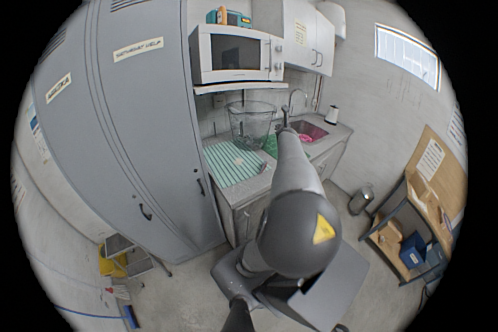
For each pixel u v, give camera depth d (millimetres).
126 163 346
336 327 330
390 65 398
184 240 803
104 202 341
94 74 134
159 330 409
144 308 554
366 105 940
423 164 403
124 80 212
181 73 299
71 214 457
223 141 919
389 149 844
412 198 398
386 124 790
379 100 757
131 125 299
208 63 382
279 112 1239
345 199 1526
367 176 1226
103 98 196
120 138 294
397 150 740
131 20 100
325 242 82
